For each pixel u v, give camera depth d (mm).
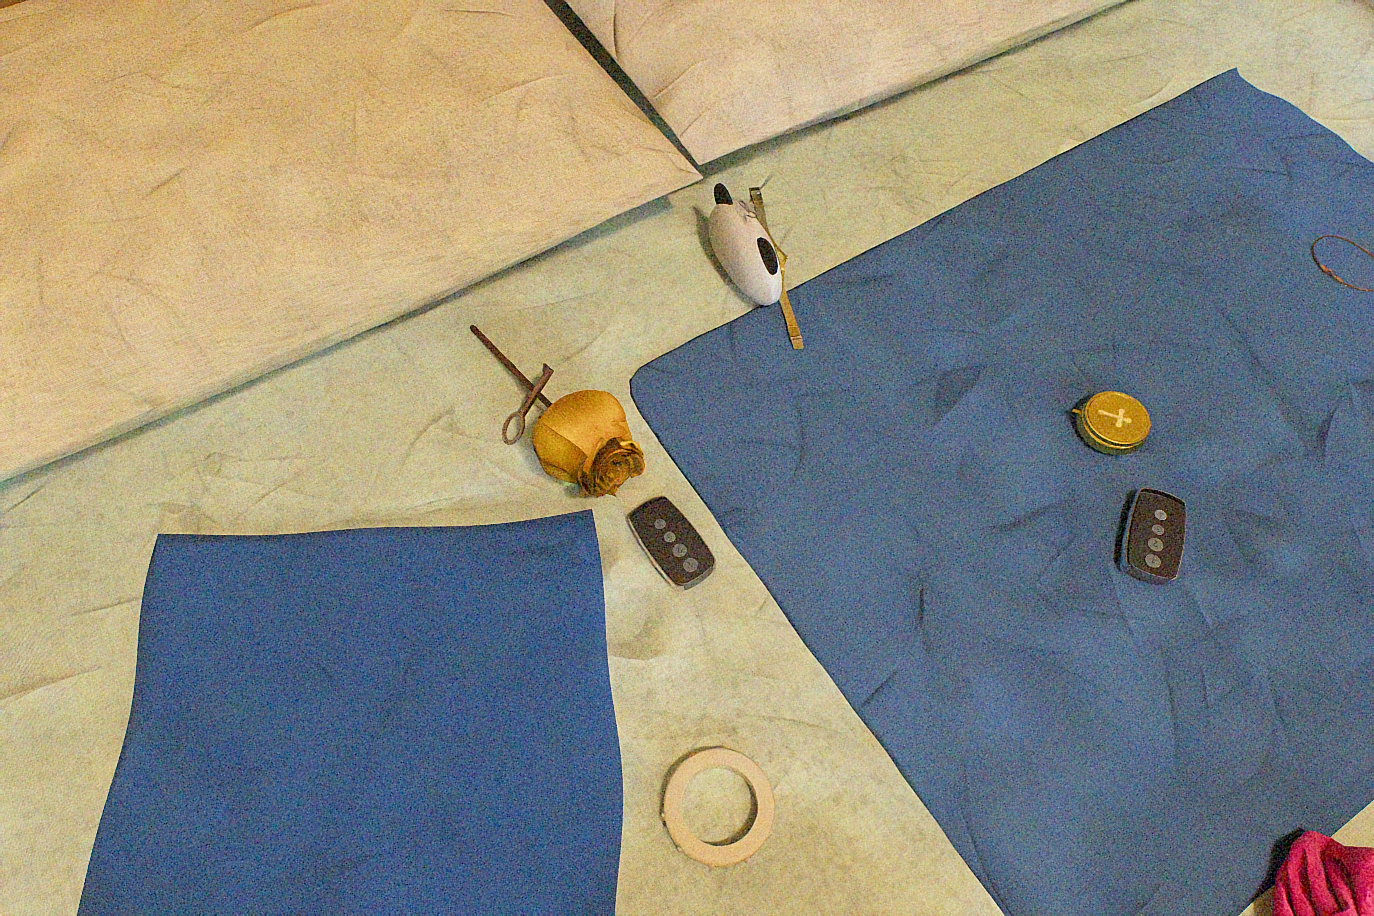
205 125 616
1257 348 673
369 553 593
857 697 540
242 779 520
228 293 574
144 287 565
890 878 490
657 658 557
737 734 532
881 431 640
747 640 563
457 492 622
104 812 510
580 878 489
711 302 708
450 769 521
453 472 630
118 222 577
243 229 584
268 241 585
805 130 813
